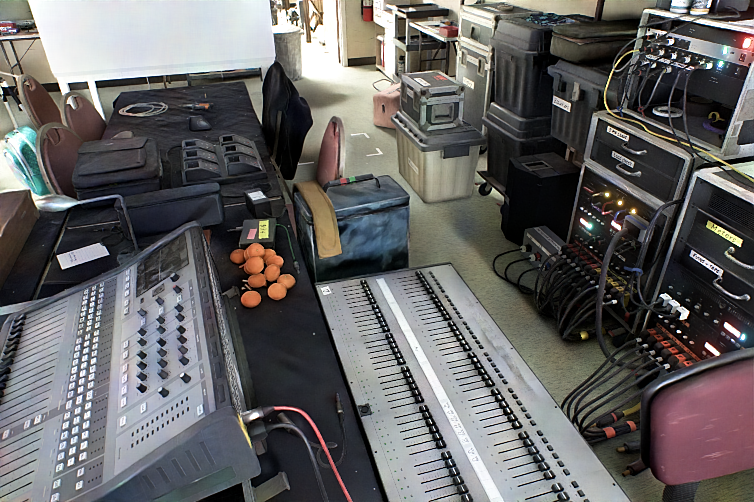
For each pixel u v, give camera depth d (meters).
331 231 1.693
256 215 1.872
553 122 2.866
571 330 2.257
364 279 1.576
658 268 2.047
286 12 9.967
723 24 1.720
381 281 1.567
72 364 1.093
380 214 1.776
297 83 6.289
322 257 1.721
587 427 1.843
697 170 1.719
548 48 2.848
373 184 1.848
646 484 1.800
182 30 3.633
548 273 2.445
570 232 2.537
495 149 3.404
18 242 1.724
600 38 2.525
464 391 1.204
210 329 1.001
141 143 2.160
